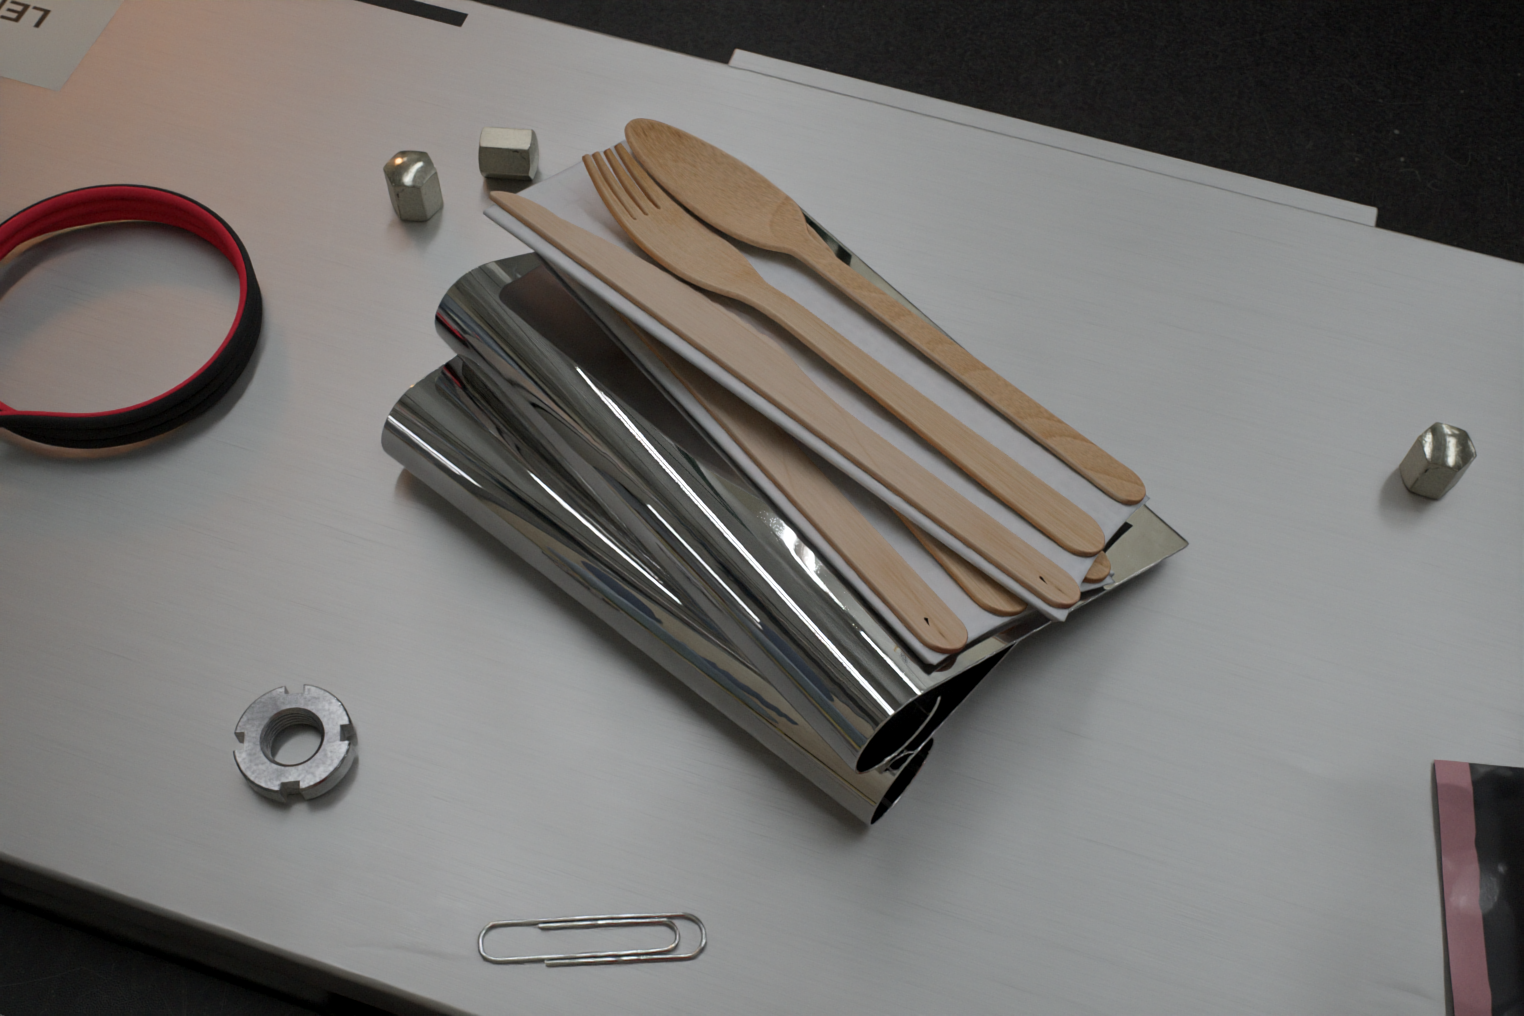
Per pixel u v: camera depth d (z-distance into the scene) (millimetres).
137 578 417
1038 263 470
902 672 353
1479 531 429
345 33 510
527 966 371
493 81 501
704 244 419
